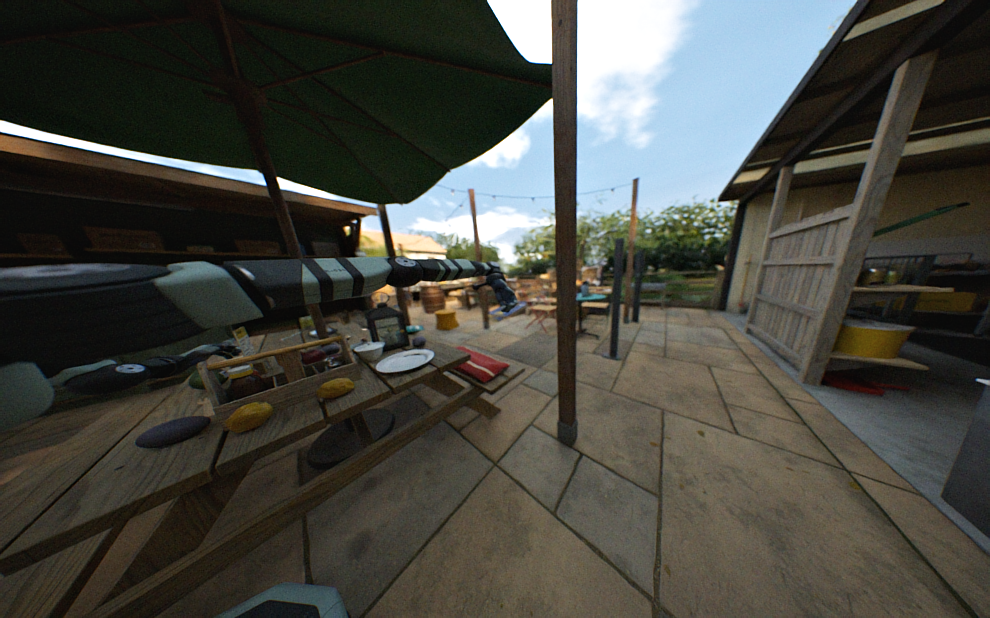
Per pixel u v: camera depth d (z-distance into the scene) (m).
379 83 0.816
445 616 0.489
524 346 2.278
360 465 0.611
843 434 0.946
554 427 1.070
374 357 0.737
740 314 3.260
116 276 0.163
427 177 1.396
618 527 0.643
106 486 0.308
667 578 0.533
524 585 0.532
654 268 7.640
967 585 0.499
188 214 2.025
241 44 0.728
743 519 0.649
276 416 0.454
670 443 0.941
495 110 0.874
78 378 0.337
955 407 1.078
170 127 0.904
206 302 0.203
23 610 0.327
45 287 0.140
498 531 0.647
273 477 0.863
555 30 0.599
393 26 0.619
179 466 0.337
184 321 0.194
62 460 0.620
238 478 0.451
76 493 0.299
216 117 0.917
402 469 0.873
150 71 0.745
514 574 0.553
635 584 0.528
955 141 1.788
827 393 1.239
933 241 2.269
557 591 0.520
